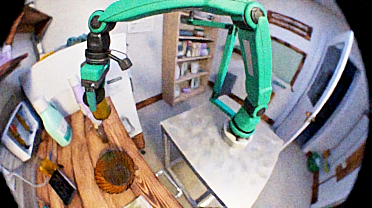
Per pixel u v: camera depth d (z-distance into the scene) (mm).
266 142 498
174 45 1262
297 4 472
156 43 1367
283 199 714
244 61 284
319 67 645
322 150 832
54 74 308
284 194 764
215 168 395
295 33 791
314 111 592
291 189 783
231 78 1869
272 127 1764
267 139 515
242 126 417
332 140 630
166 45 1377
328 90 396
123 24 906
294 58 1006
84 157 310
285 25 855
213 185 340
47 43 392
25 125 160
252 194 296
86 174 264
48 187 145
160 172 419
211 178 363
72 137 359
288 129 1120
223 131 510
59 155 271
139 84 1590
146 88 1730
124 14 130
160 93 2023
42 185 121
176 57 1352
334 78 302
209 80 2666
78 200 180
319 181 567
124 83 699
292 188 788
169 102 1967
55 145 294
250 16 143
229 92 2203
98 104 262
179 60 1425
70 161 275
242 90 2088
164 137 609
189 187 992
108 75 581
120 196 245
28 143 160
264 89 278
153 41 1317
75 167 266
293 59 1027
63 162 258
